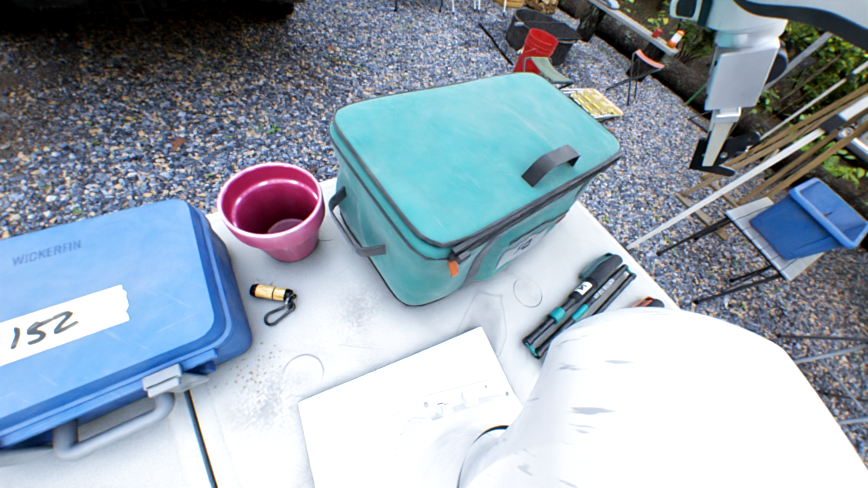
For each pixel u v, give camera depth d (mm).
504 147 401
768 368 80
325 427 348
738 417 71
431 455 252
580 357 109
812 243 1204
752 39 268
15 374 222
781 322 1785
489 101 451
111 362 245
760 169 1128
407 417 370
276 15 2271
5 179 1095
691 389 79
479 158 380
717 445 68
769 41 266
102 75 1497
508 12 3696
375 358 419
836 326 1923
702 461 67
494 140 404
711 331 90
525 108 479
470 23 3135
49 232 286
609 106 2649
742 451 66
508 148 402
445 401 388
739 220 1398
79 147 1246
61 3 1098
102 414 298
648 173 2345
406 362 411
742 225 1380
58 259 275
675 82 3563
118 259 290
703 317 99
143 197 1202
